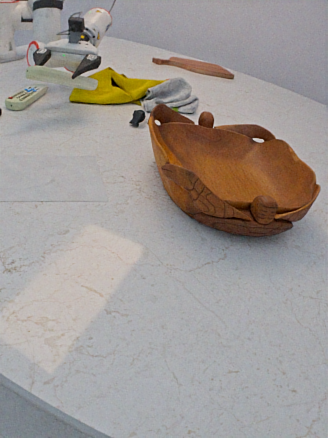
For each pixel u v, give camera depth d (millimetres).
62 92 945
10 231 461
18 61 1165
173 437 289
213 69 1549
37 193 542
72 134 735
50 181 576
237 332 409
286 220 543
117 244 490
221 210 498
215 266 497
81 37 788
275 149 725
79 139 722
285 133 1072
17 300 376
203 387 340
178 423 302
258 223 510
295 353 396
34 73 673
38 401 298
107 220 527
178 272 472
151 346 370
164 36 2156
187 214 577
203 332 399
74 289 410
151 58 1571
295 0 1757
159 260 482
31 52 863
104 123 815
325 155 1005
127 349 360
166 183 576
